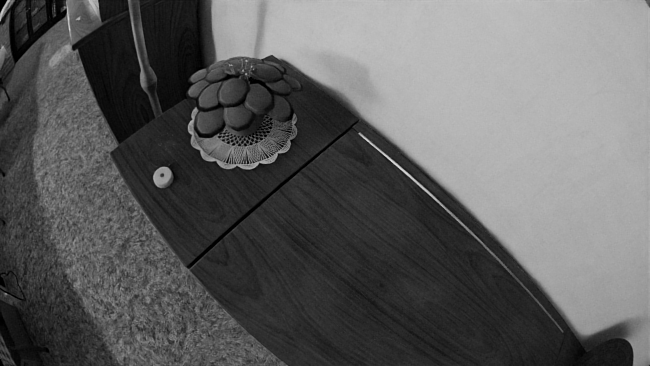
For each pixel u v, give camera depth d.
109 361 0.629
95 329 0.672
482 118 0.416
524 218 0.468
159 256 0.938
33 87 0.975
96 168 0.994
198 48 0.818
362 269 0.426
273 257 0.398
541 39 0.258
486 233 0.530
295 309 0.370
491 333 0.421
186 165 0.426
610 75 0.194
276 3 0.525
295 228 0.430
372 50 0.474
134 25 0.373
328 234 0.439
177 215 0.384
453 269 0.468
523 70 0.312
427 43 0.395
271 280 0.381
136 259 0.901
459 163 0.510
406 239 0.472
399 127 0.557
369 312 0.395
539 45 0.266
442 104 0.455
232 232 0.398
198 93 0.381
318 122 0.544
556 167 0.358
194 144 0.448
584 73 0.233
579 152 0.308
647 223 0.215
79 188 0.915
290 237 0.420
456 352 0.389
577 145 0.306
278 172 0.468
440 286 0.445
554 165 0.360
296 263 0.404
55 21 1.298
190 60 0.830
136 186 0.381
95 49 0.450
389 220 0.481
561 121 0.309
